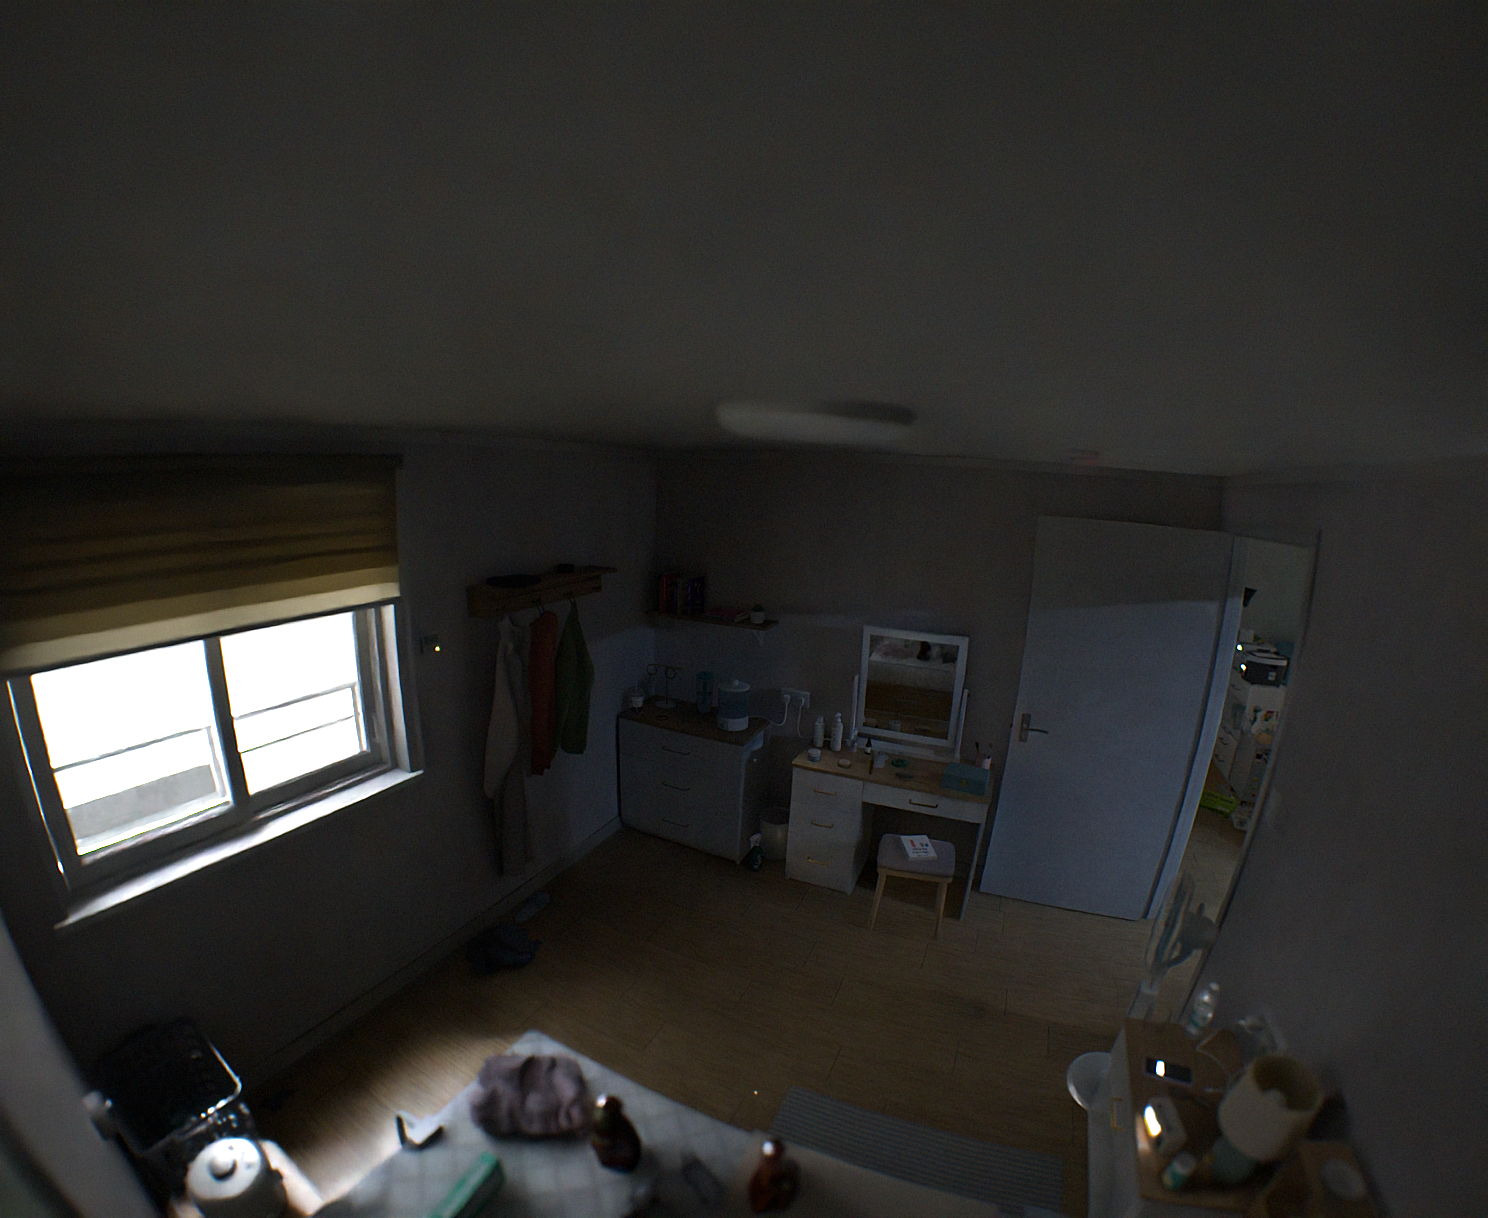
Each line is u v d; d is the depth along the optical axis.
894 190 0.331
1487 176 0.150
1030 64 0.193
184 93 0.179
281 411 1.323
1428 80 0.120
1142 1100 1.148
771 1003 2.257
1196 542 2.305
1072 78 0.195
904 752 3.099
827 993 2.311
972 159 0.281
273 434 1.583
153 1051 1.160
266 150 0.244
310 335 0.649
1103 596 2.540
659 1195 1.075
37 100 0.146
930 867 2.581
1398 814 0.884
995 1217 0.967
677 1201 1.062
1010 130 0.246
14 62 0.122
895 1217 1.005
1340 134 0.170
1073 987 2.205
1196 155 0.226
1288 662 3.650
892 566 3.116
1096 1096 1.488
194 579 1.406
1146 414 1.032
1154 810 2.503
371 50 0.185
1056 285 0.457
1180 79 0.176
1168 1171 0.903
